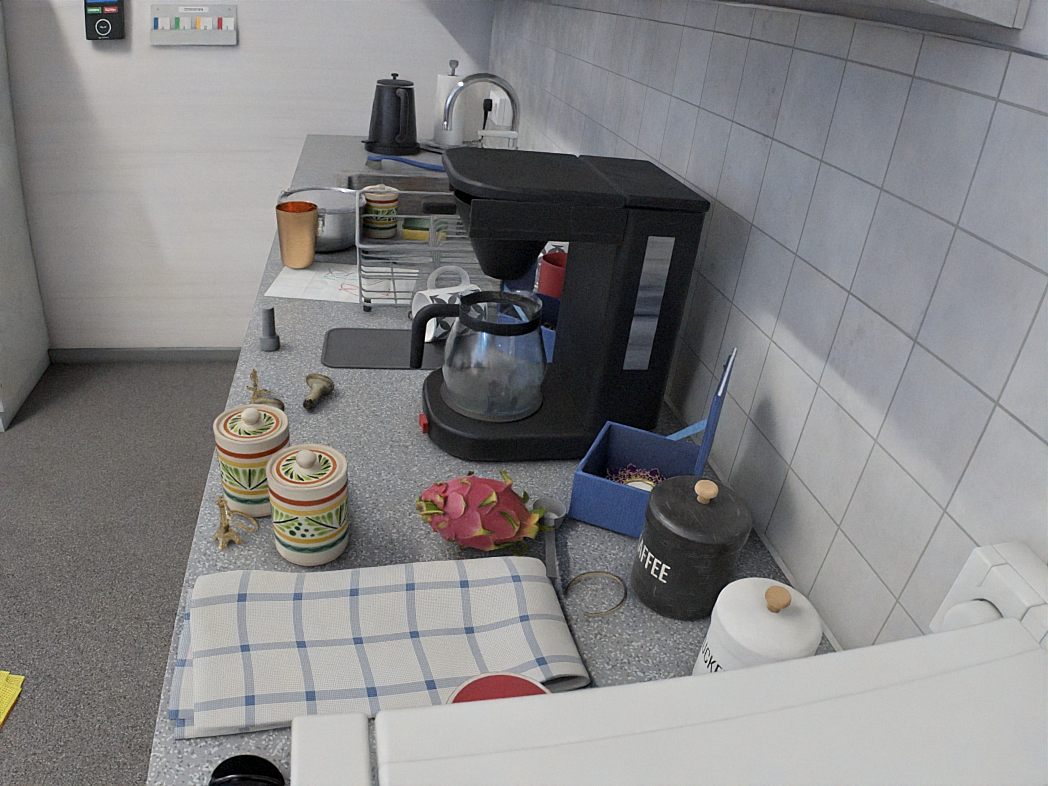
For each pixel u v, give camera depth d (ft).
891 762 0.856
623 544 2.530
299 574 2.128
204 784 1.563
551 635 2.034
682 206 2.448
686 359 3.264
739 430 2.815
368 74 7.795
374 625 2.022
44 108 7.079
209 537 2.293
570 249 3.041
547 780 0.802
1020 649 1.047
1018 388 1.539
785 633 1.793
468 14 7.684
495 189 2.296
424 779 0.783
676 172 3.313
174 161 7.775
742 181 2.742
